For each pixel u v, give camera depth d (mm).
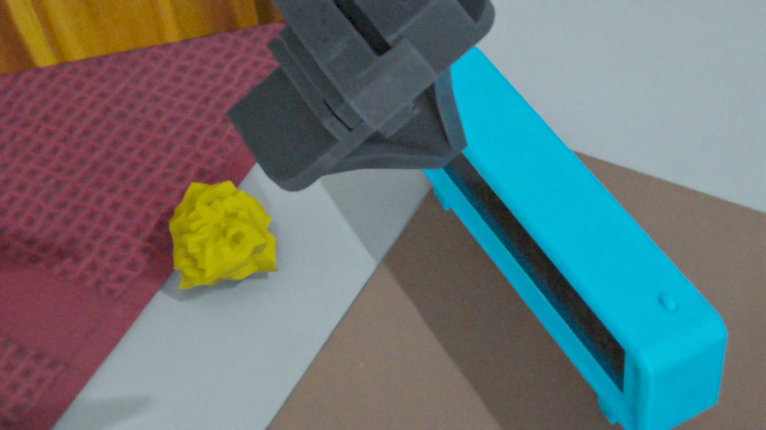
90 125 603
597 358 481
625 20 617
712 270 521
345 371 508
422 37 292
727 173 554
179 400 510
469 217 535
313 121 306
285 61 308
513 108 509
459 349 509
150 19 619
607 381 479
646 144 569
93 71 625
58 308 539
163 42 630
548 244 467
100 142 595
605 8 624
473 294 525
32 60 625
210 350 523
